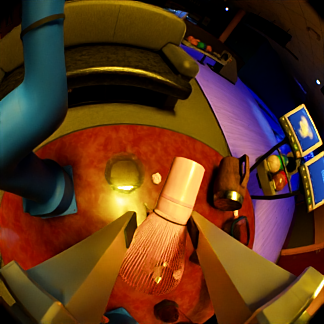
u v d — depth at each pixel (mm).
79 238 231
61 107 94
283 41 999
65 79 84
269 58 3460
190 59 842
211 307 248
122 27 657
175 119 1309
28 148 77
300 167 424
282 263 1059
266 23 1111
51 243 186
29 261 118
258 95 6439
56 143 288
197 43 2130
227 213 442
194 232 75
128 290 218
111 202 304
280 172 1074
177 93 935
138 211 324
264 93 6182
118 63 685
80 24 450
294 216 2198
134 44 858
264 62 3823
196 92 1790
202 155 501
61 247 197
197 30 2986
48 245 179
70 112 859
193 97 1675
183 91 919
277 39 1138
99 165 327
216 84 2444
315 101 1885
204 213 401
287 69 3222
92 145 339
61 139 299
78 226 243
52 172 191
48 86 63
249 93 4452
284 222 1762
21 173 86
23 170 90
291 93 5596
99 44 746
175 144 465
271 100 6836
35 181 119
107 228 66
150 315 192
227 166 407
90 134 348
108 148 357
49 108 77
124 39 776
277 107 7678
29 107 58
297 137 449
